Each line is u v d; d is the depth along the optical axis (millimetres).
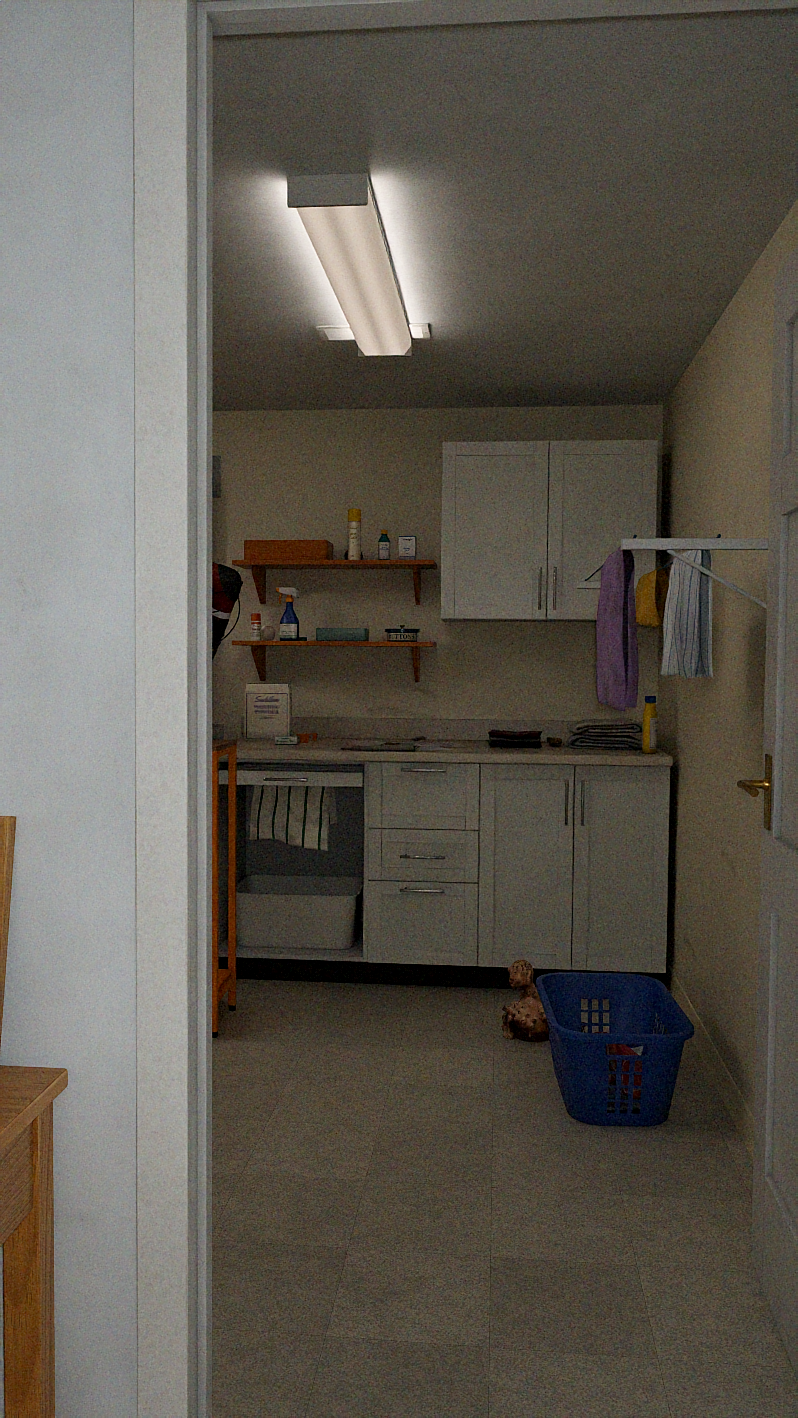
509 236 2729
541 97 2050
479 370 4007
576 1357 1985
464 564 4335
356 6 1276
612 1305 2145
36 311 1276
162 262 1244
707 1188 2623
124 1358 1325
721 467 3312
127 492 1275
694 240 2745
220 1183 2628
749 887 2875
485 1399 1871
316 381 4187
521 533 4308
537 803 4082
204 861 1336
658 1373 1943
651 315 3348
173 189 1239
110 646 1285
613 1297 2172
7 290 1278
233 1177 2658
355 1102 3111
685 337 3575
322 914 4271
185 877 1275
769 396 2727
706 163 2318
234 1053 3486
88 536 1282
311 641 4462
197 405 1311
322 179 2385
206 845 1335
